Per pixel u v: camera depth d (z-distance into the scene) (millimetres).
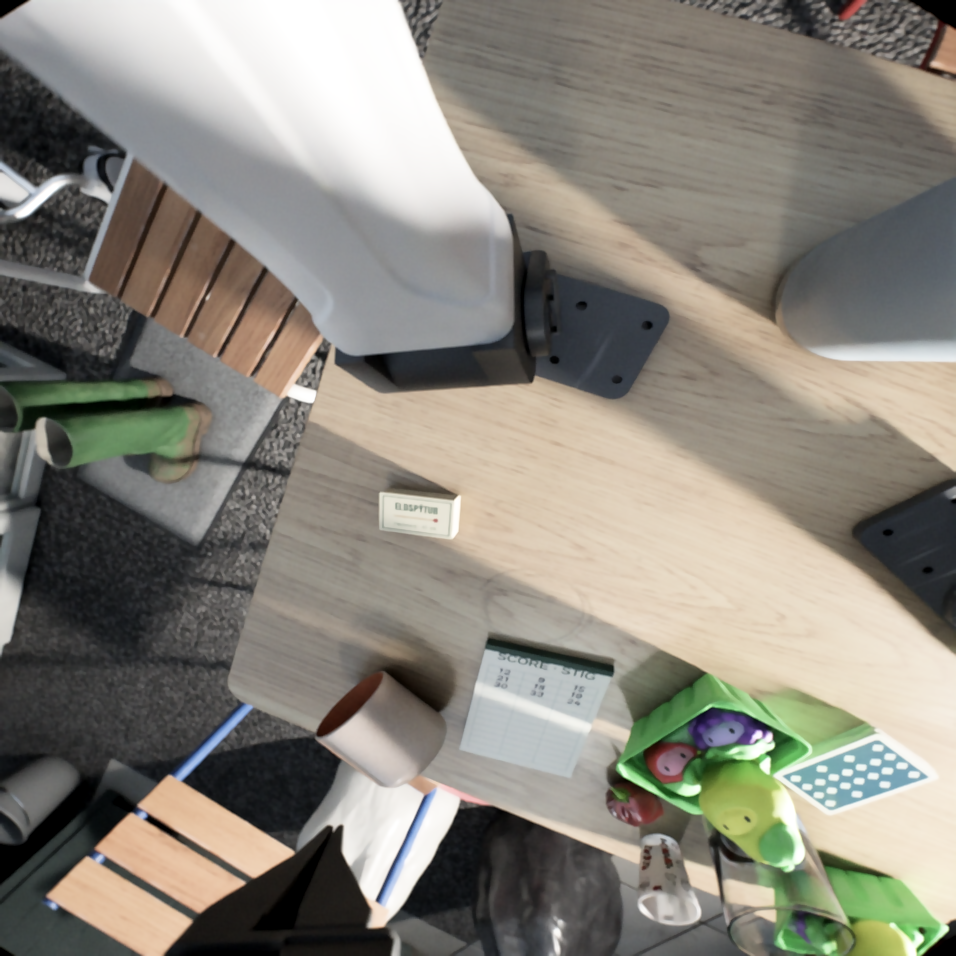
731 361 296
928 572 306
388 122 90
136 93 73
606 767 431
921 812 380
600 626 381
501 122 278
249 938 130
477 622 404
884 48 746
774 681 366
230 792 1808
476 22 264
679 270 285
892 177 250
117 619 1594
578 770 439
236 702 1615
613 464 334
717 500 328
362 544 400
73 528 1488
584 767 436
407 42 101
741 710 323
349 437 369
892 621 331
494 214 154
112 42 65
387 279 127
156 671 1646
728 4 767
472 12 263
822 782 375
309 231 107
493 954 1159
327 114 79
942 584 305
